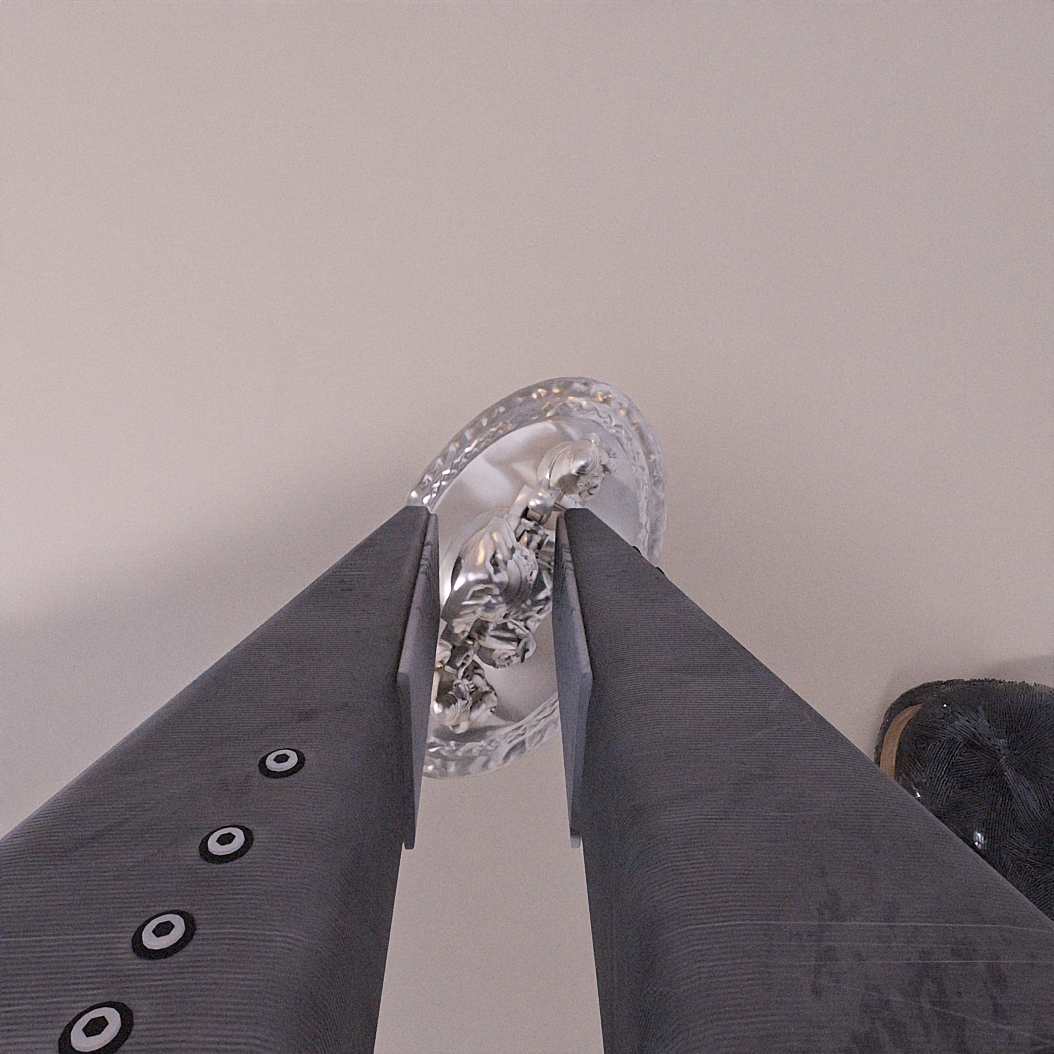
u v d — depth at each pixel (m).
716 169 0.436
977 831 0.370
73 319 0.386
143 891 0.059
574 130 0.428
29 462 0.378
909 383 0.440
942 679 0.428
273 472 0.391
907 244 0.447
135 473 0.383
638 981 0.059
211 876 0.060
